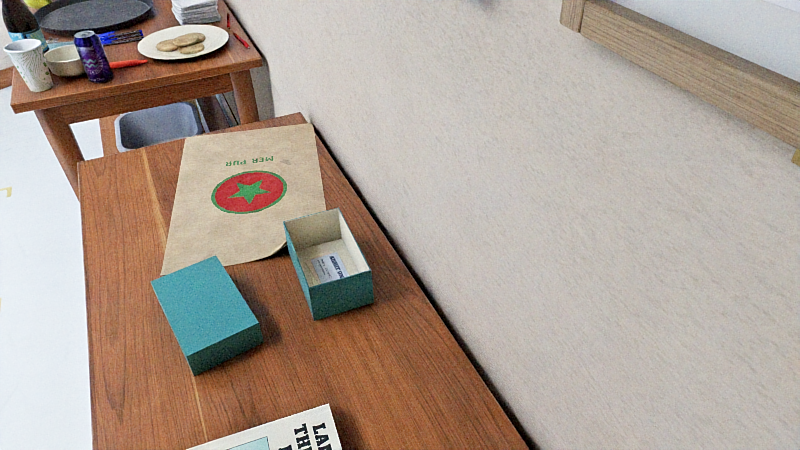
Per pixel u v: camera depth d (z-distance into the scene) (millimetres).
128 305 913
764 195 345
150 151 1258
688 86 341
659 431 500
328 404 732
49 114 1563
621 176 451
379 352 828
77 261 2322
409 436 728
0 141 3044
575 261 540
